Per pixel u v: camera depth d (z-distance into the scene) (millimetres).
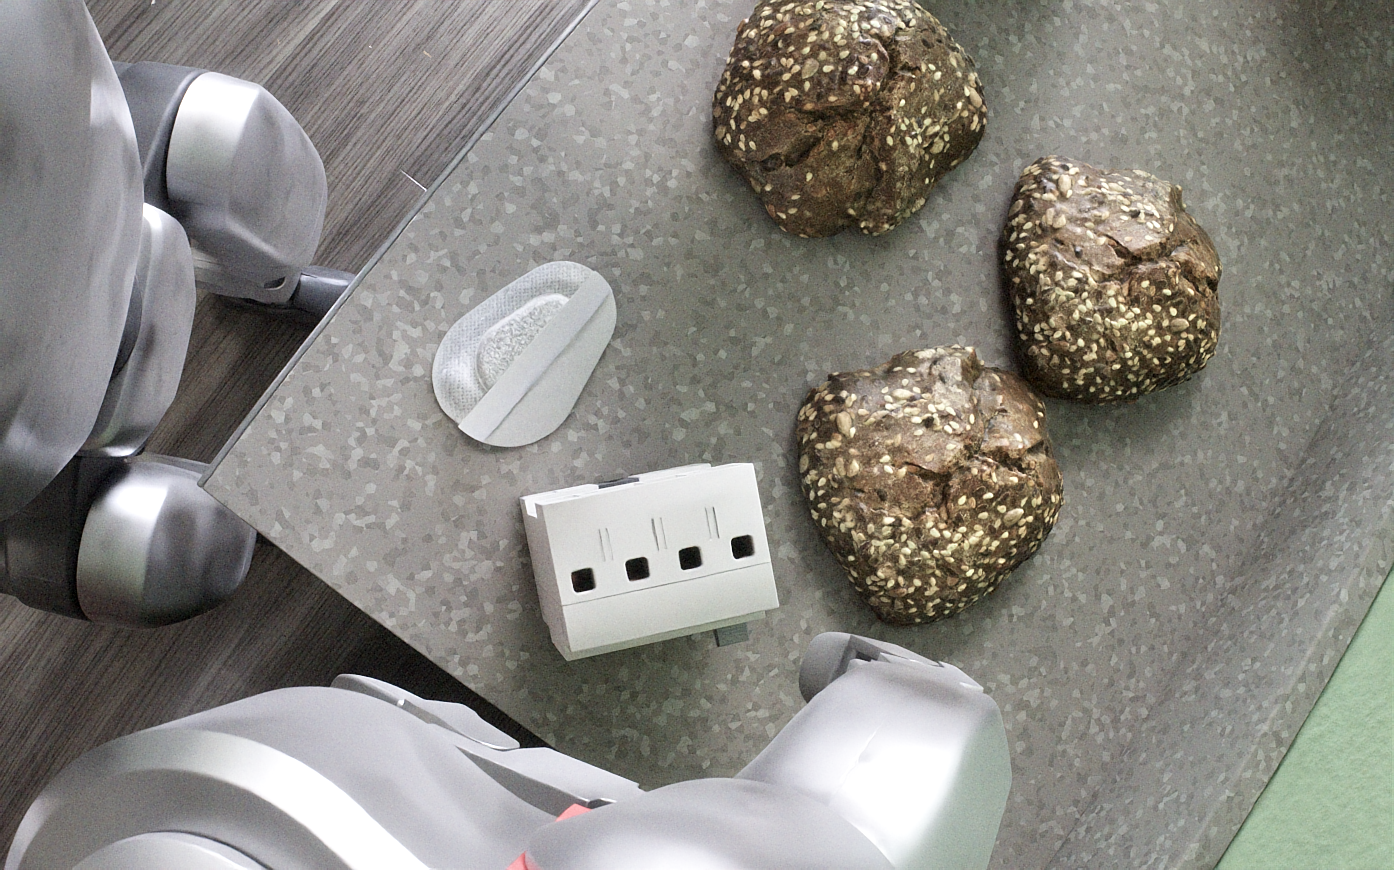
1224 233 562
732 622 431
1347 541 498
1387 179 590
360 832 121
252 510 455
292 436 459
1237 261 563
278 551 1306
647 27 497
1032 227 512
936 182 519
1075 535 537
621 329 491
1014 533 489
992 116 533
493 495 477
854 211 497
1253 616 523
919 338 522
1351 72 586
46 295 328
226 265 895
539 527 418
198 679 1280
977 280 529
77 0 327
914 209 508
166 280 582
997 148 533
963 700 222
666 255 496
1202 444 555
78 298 381
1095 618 539
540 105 485
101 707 1252
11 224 296
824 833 155
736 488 412
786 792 167
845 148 479
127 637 1262
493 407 474
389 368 469
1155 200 521
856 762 190
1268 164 570
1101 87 547
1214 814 462
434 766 147
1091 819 526
